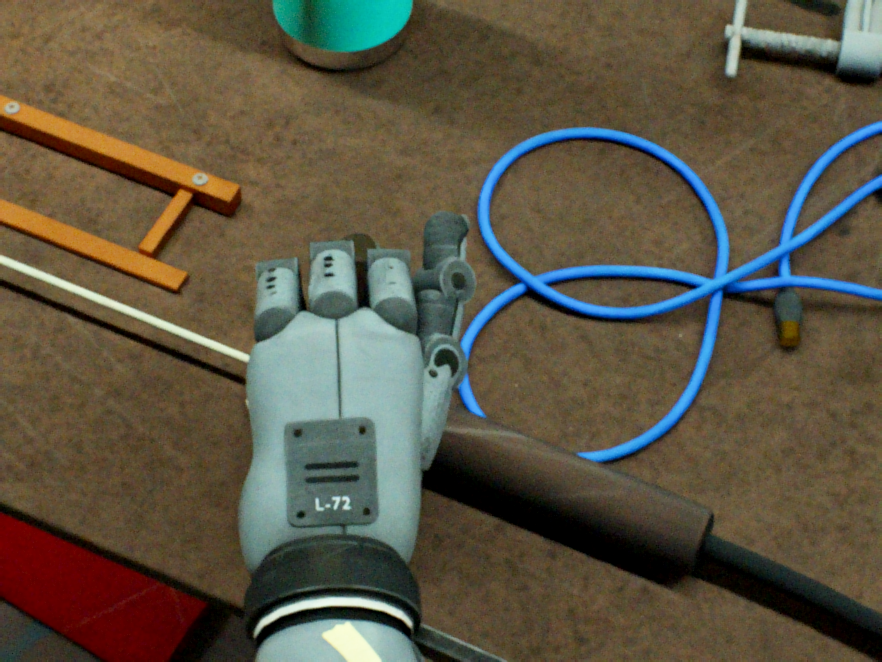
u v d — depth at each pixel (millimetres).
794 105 1018
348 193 978
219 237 960
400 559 718
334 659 676
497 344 923
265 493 725
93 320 928
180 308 933
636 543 835
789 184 985
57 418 895
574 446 889
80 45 1037
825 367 917
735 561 832
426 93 1020
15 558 1552
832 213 967
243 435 890
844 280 949
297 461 724
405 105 1014
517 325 930
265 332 741
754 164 993
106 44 1038
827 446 891
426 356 757
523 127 1006
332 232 963
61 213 968
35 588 1537
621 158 994
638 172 989
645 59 1036
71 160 989
